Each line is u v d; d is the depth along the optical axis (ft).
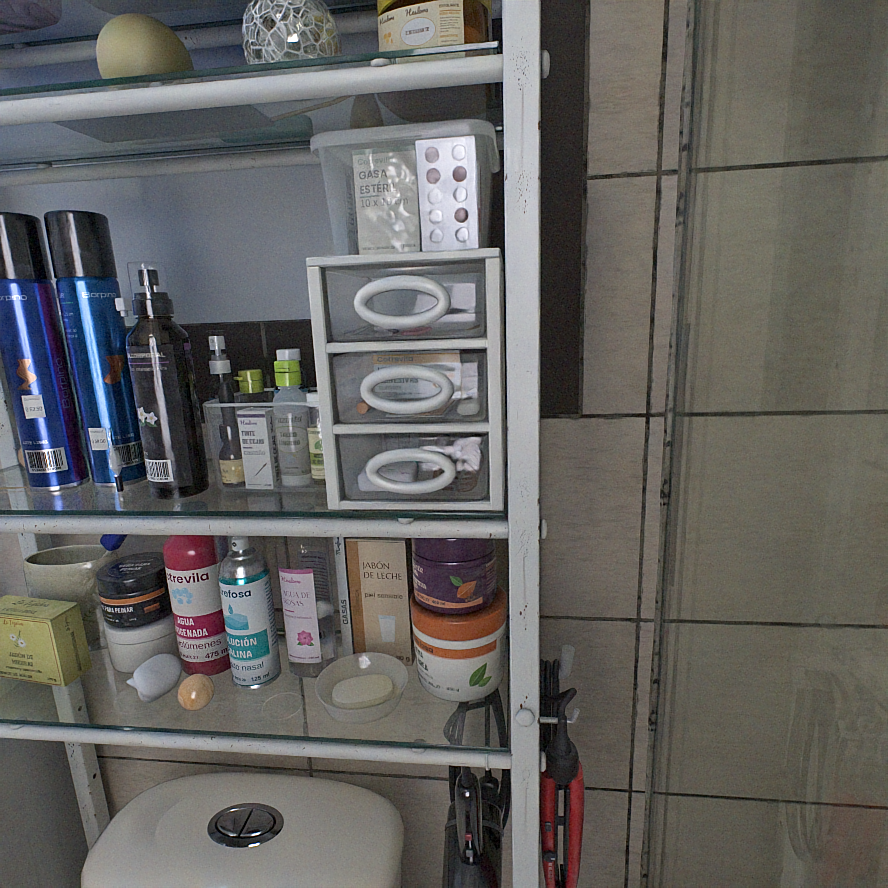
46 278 1.761
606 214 1.902
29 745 2.516
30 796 2.518
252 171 2.034
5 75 2.059
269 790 2.382
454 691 1.831
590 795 2.446
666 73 1.790
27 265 1.705
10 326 1.712
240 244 2.100
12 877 2.425
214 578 1.979
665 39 1.770
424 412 1.439
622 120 1.832
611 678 2.303
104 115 1.382
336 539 1.988
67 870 2.722
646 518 2.130
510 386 1.381
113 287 1.777
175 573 1.940
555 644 2.297
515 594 1.509
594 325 1.990
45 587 2.149
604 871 2.531
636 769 2.388
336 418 1.524
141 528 1.616
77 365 1.763
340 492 1.553
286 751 1.740
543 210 1.923
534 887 1.729
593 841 2.500
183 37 1.823
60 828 2.682
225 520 1.592
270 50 1.934
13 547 2.501
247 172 2.037
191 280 2.154
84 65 2.018
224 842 2.142
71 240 1.677
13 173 1.994
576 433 2.086
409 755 1.692
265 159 1.882
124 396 1.829
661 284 1.933
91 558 2.331
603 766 2.405
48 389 1.784
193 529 1.596
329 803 2.311
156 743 1.793
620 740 2.365
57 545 2.471
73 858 2.759
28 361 1.743
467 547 1.743
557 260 1.955
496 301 1.372
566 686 2.336
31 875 2.520
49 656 1.997
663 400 2.021
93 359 1.758
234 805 2.304
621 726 2.349
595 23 1.778
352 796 2.354
